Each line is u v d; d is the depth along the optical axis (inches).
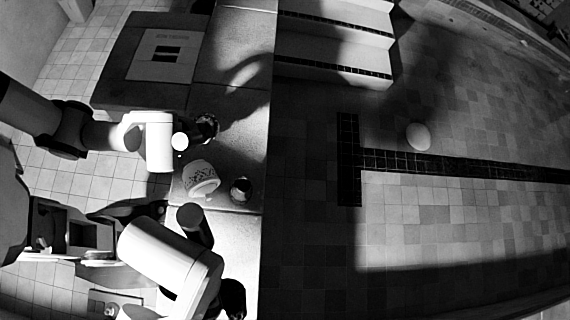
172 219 29.60
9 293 44.90
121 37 37.05
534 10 152.33
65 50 70.86
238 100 36.53
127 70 35.33
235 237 30.26
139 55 36.44
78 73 68.93
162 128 19.02
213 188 29.36
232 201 31.64
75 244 28.25
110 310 47.29
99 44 73.77
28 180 55.64
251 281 28.83
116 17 78.77
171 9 83.64
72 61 69.95
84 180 59.27
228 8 42.82
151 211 53.67
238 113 35.83
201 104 35.33
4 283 45.33
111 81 34.10
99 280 46.85
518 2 148.94
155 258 10.47
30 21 56.24
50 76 66.79
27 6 53.08
